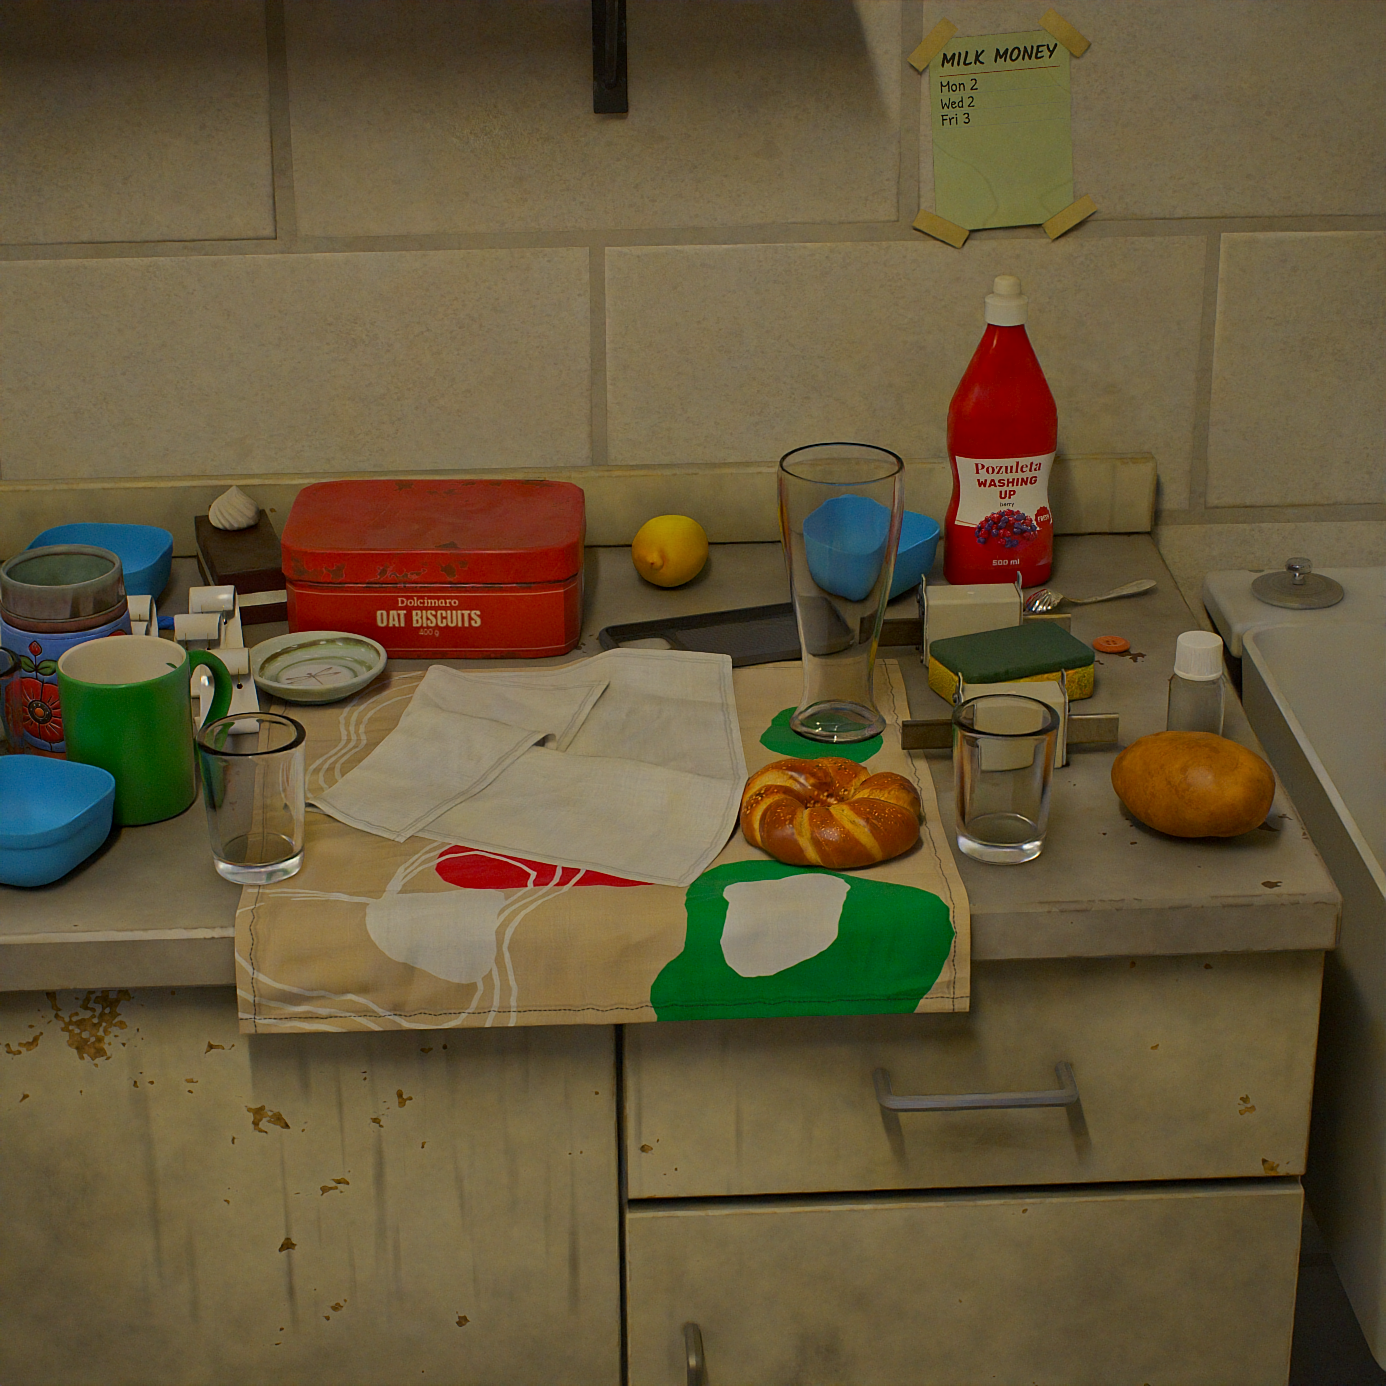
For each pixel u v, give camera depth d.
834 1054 1.896
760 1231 1.943
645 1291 1.956
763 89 2.264
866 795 1.893
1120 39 2.263
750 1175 1.927
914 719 2.075
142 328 2.308
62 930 1.814
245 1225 1.921
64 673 1.910
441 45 2.238
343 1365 1.965
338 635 2.148
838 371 2.350
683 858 1.888
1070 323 2.346
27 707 1.982
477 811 1.945
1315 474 2.404
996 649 2.099
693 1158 1.920
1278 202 2.317
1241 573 2.415
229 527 2.276
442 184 2.278
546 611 2.157
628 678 2.117
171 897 1.850
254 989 1.817
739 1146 1.918
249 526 2.283
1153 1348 1.995
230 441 2.346
